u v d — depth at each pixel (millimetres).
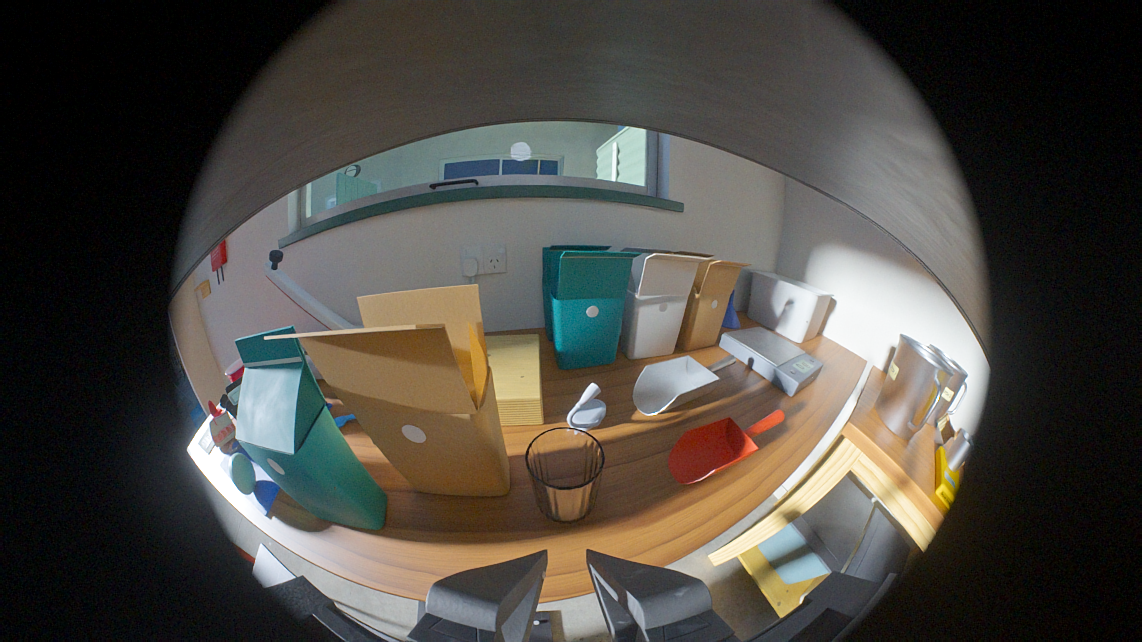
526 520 186
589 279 382
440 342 107
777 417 258
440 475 173
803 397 340
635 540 165
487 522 176
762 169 637
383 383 114
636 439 301
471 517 177
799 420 285
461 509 184
